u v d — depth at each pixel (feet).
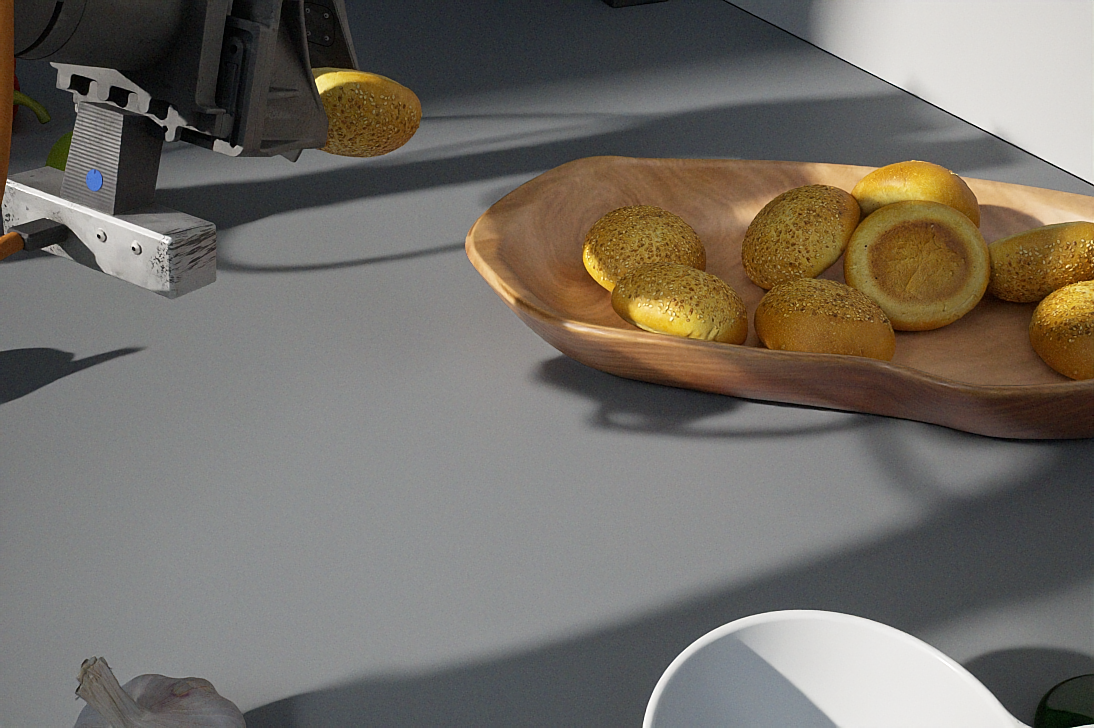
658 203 2.253
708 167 2.244
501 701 1.324
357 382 1.887
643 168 2.235
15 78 2.811
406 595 1.470
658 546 1.547
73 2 1.123
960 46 2.837
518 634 1.413
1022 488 1.650
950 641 1.401
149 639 1.407
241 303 2.110
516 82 3.137
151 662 1.376
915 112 2.935
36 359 1.949
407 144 2.760
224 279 2.188
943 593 1.471
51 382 1.889
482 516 1.601
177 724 1.132
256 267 2.229
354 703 1.322
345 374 1.907
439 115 2.925
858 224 1.997
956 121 2.880
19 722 1.300
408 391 1.864
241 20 1.303
